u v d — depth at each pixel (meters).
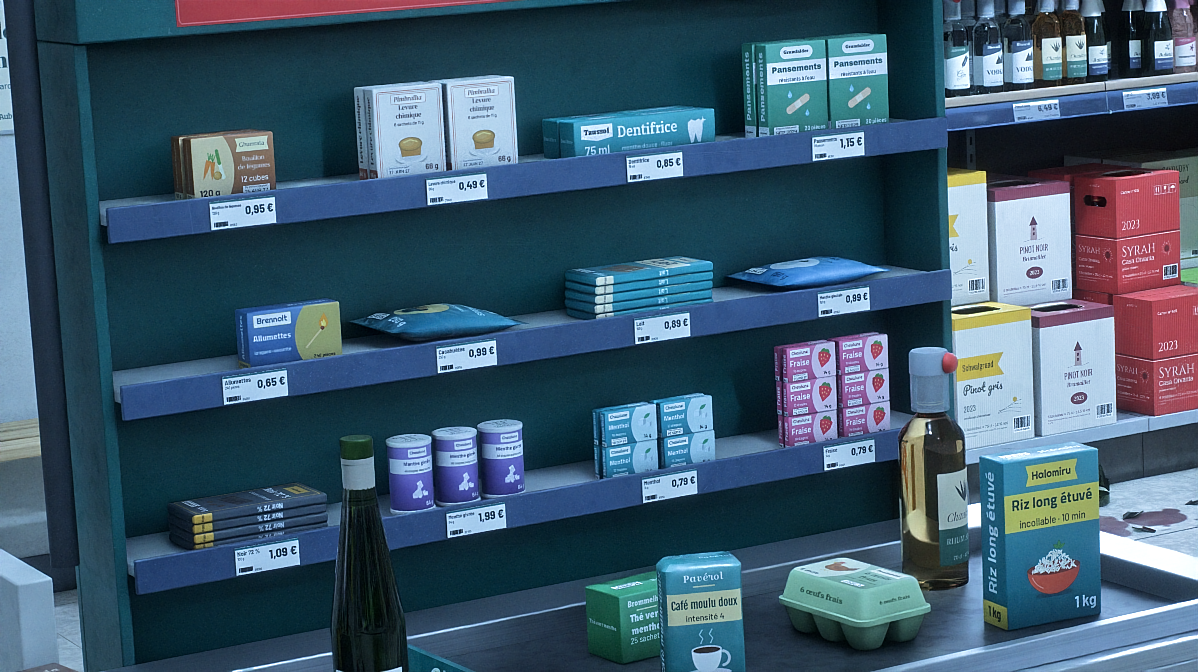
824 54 3.418
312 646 3.110
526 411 3.422
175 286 3.179
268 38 3.198
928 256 3.575
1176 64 7.831
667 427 3.374
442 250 3.340
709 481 3.394
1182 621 3.096
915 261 3.600
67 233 3.052
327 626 3.324
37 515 6.990
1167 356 7.627
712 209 3.519
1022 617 3.150
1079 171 7.893
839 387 3.496
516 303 3.397
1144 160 8.007
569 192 3.415
